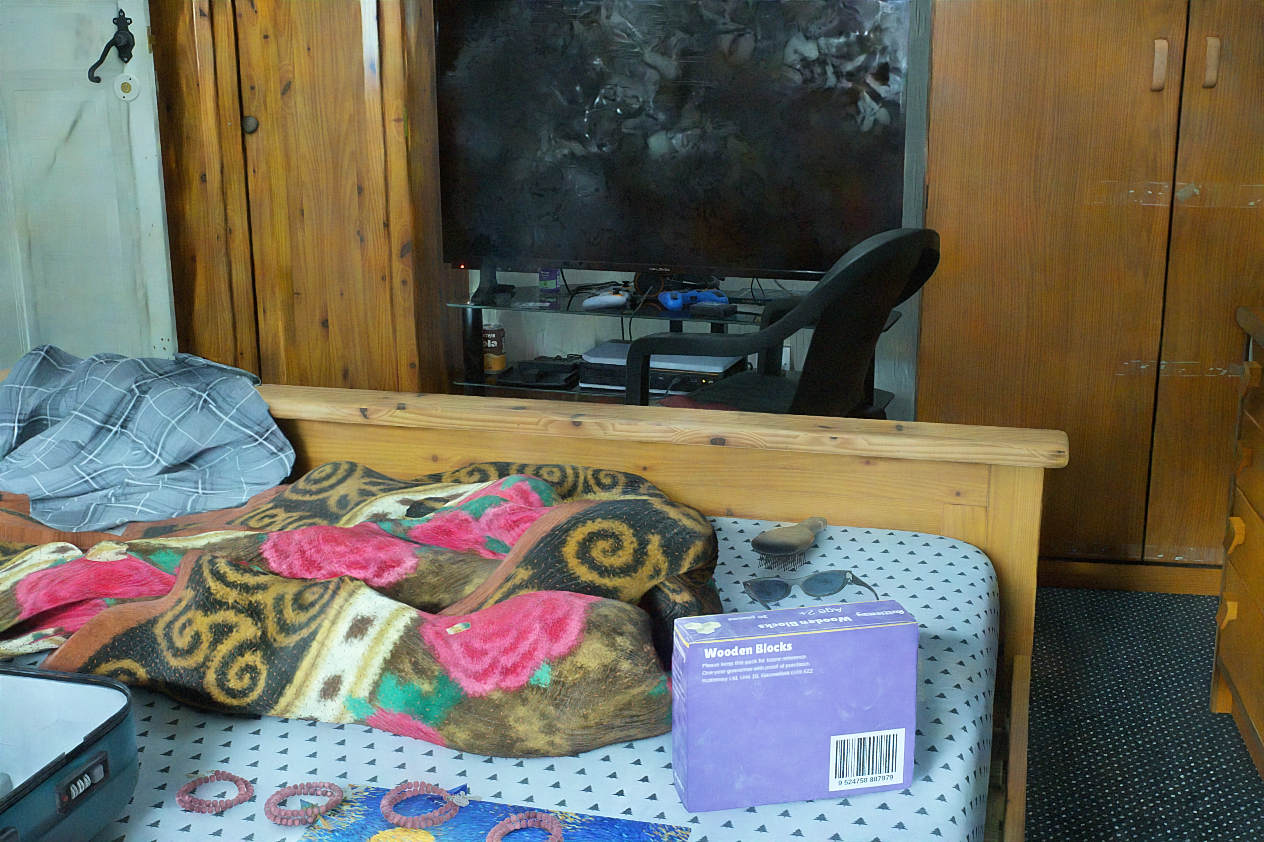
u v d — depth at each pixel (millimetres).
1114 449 3051
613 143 3424
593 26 3372
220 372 2355
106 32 3262
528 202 3527
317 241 3513
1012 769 1749
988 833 1710
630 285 3814
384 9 3348
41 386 2293
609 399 3982
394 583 1620
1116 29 2851
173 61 3463
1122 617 2996
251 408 2229
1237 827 2220
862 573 1888
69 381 2308
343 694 1429
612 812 1325
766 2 3235
